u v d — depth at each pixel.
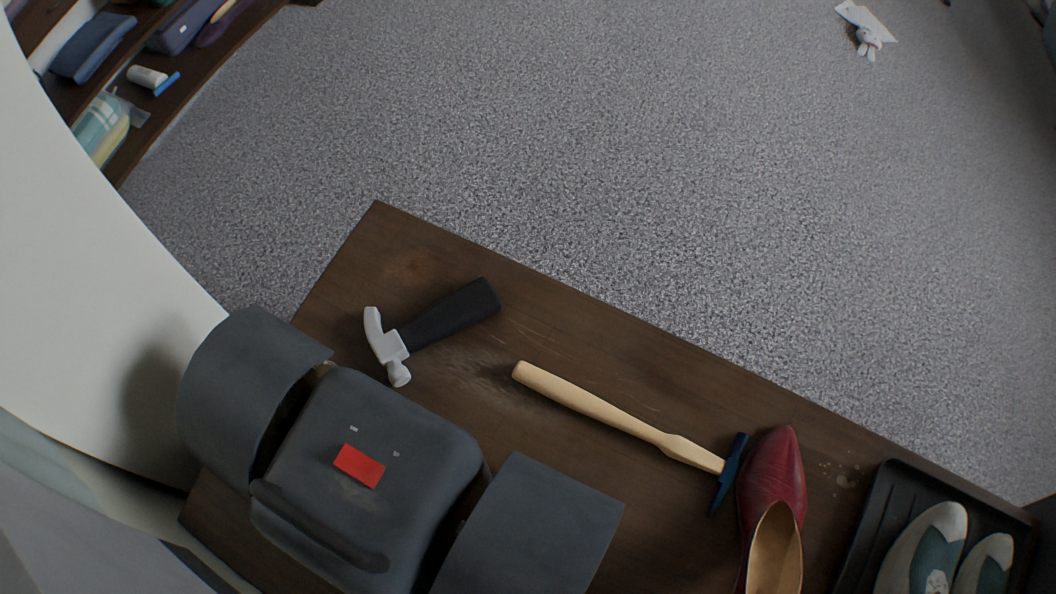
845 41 1.461
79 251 0.371
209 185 1.251
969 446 0.956
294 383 0.440
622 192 1.213
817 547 0.513
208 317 0.584
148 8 1.051
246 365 0.420
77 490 0.240
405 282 0.642
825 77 1.382
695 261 1.145
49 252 0.336
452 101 1.325
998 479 0.913
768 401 0.581
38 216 0.311
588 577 0.356
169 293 0.508
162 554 0.233
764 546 0.489
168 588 0.190
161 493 0.592
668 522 0.534
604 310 0.626
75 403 0.413
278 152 1.281
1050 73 1.624
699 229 1.175
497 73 1.361
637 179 1.226
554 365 0.602
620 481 0.552
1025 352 1.036
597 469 0.558
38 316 0.341
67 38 1.080
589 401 0.570
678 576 0.511
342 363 0.605
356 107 1.328
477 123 1.294
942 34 1.557
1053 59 1.623
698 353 0.604
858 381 1.034
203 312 0.573
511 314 0.625
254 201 1.225
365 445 0.394
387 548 0.364
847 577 0.490
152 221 1.217
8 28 0.191
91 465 0.461
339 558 0.326
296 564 0.517
